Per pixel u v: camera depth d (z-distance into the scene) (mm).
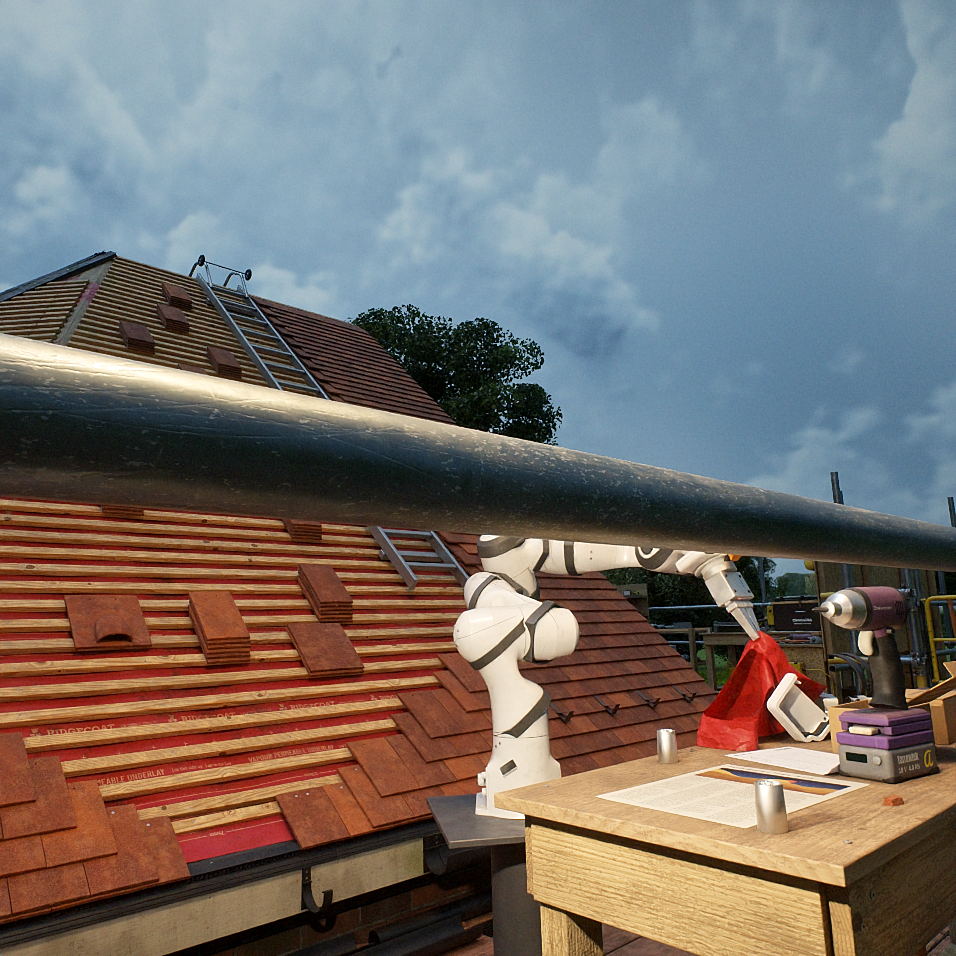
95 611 2670
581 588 4595
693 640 8616
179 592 3003
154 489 238
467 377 41520
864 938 703
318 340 6430
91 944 1843
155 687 2534
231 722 2542
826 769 1078
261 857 2146
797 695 1354
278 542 3646
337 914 2533
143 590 2906
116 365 232
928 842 841
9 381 205
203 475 243
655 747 3491
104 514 3199
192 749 2380
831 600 1042
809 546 541
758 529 484
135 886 1908
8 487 216
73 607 2641
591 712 3495
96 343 4555
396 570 3942
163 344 4979
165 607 2879
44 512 3053
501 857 1385
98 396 220
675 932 808
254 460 253
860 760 1011
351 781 2532
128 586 2875
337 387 5640
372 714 2924
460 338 40542
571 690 3581
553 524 361
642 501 398
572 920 937
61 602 2653
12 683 2318
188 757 2361
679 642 9371
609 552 1730
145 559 3074
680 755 1224
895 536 642
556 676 3622
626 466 404
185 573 3094
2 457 207
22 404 207
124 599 2789
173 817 2166
